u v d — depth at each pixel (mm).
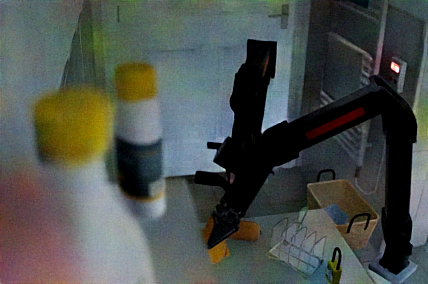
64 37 1157
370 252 2372
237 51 2711
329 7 2686
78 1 1645
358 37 2394
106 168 2874
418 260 2303
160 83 2705
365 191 2461
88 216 201
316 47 2788
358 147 2509
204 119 2866
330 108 888
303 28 2703
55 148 187
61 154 191
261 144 925
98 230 204
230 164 955
